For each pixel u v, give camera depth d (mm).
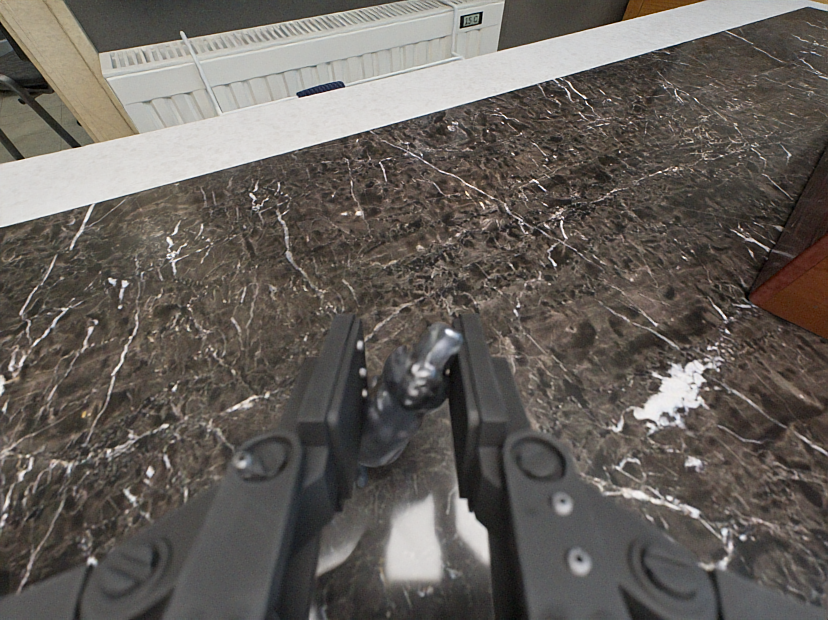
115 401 176
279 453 62
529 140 315
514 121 335
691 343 192
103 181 287
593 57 427
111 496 151
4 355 192
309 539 70
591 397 175
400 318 204
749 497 149
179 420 170
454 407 93
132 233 248
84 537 143
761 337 194
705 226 247
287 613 61
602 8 1077
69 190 281
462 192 272
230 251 237
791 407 171
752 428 166
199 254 235
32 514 148
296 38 644
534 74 401
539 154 302
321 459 67
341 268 227
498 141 315
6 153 1822
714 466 156
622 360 187
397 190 274
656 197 266
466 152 305
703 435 164
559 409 171
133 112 605
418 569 135
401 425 90
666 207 259
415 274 223
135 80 577
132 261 232
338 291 216
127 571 51
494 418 65
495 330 198
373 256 233
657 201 264
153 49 629
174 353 191
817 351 189
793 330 197
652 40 456
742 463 157
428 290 216
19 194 278
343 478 77
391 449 98
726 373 182
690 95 361
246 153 311
